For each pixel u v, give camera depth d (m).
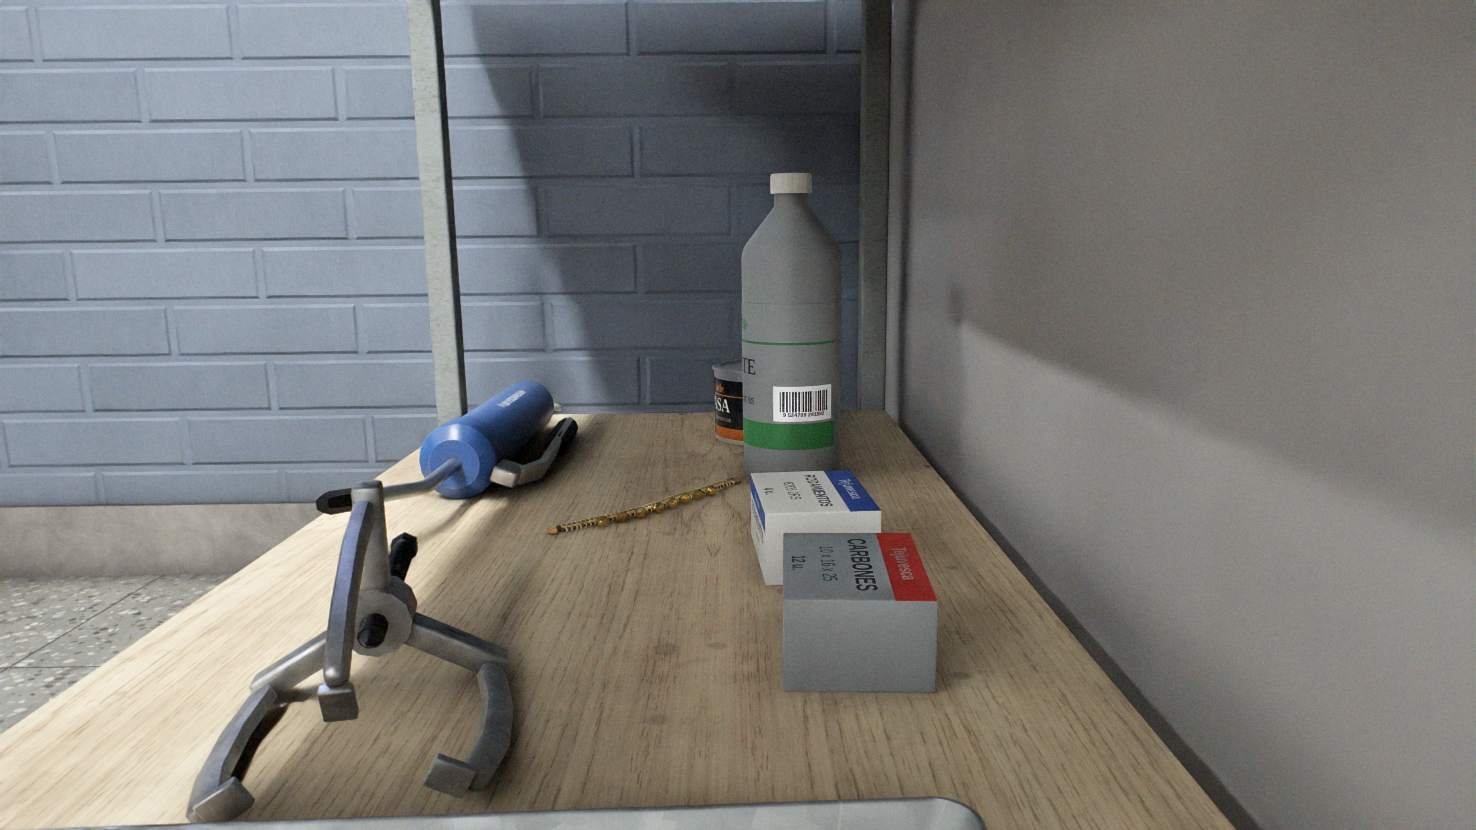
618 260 1.272
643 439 0.993
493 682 0.433
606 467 0.876
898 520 0.706
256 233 1.262
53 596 1.265
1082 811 0.351
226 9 1.209
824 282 0.781
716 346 1.295
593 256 1.271
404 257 1.269
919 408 1.054
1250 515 0.375
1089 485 0.547
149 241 1.262
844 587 0.451
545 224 1.263
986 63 0.756
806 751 0.394
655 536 0.675
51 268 1.268
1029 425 0.657
